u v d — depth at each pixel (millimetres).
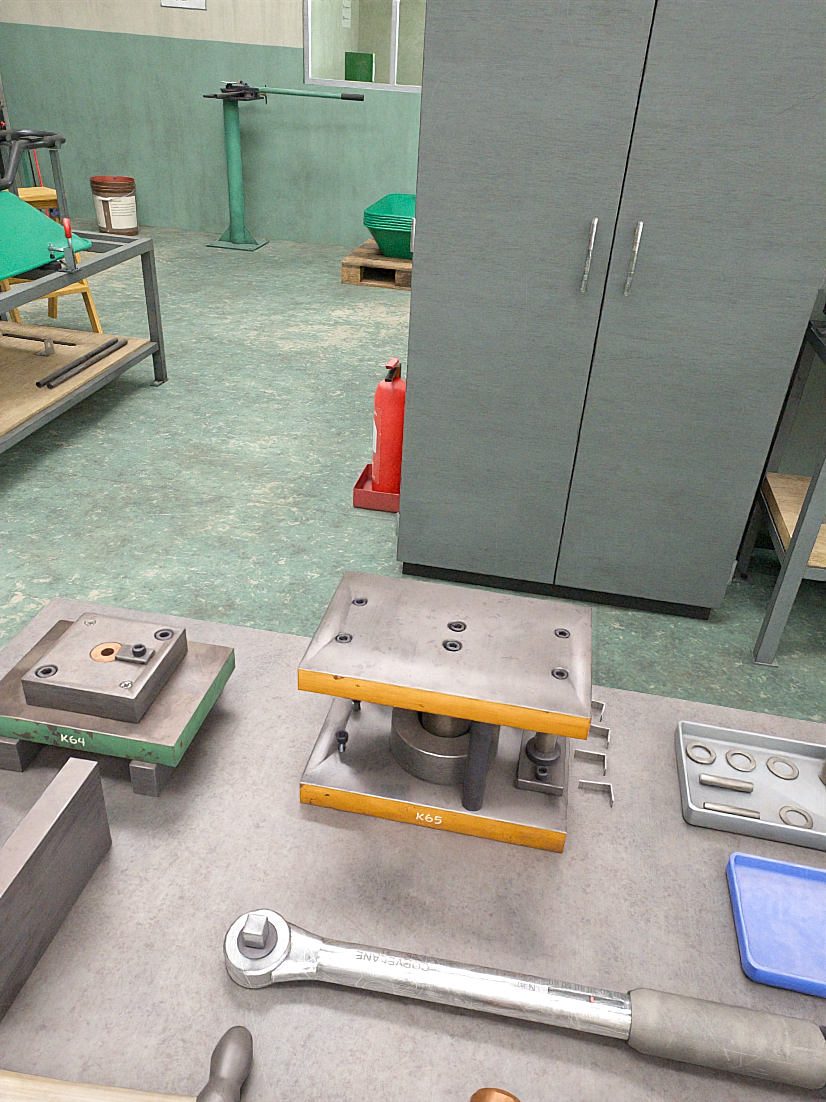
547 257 1855
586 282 1825
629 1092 479
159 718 637
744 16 1584
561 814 617
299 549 2479
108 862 587
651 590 2223
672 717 747
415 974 505
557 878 595
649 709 754
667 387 1948
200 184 6103
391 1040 494
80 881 561
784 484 2256
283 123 5793
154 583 2286
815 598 2406
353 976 508
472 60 1698
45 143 3003
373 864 596
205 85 5771
